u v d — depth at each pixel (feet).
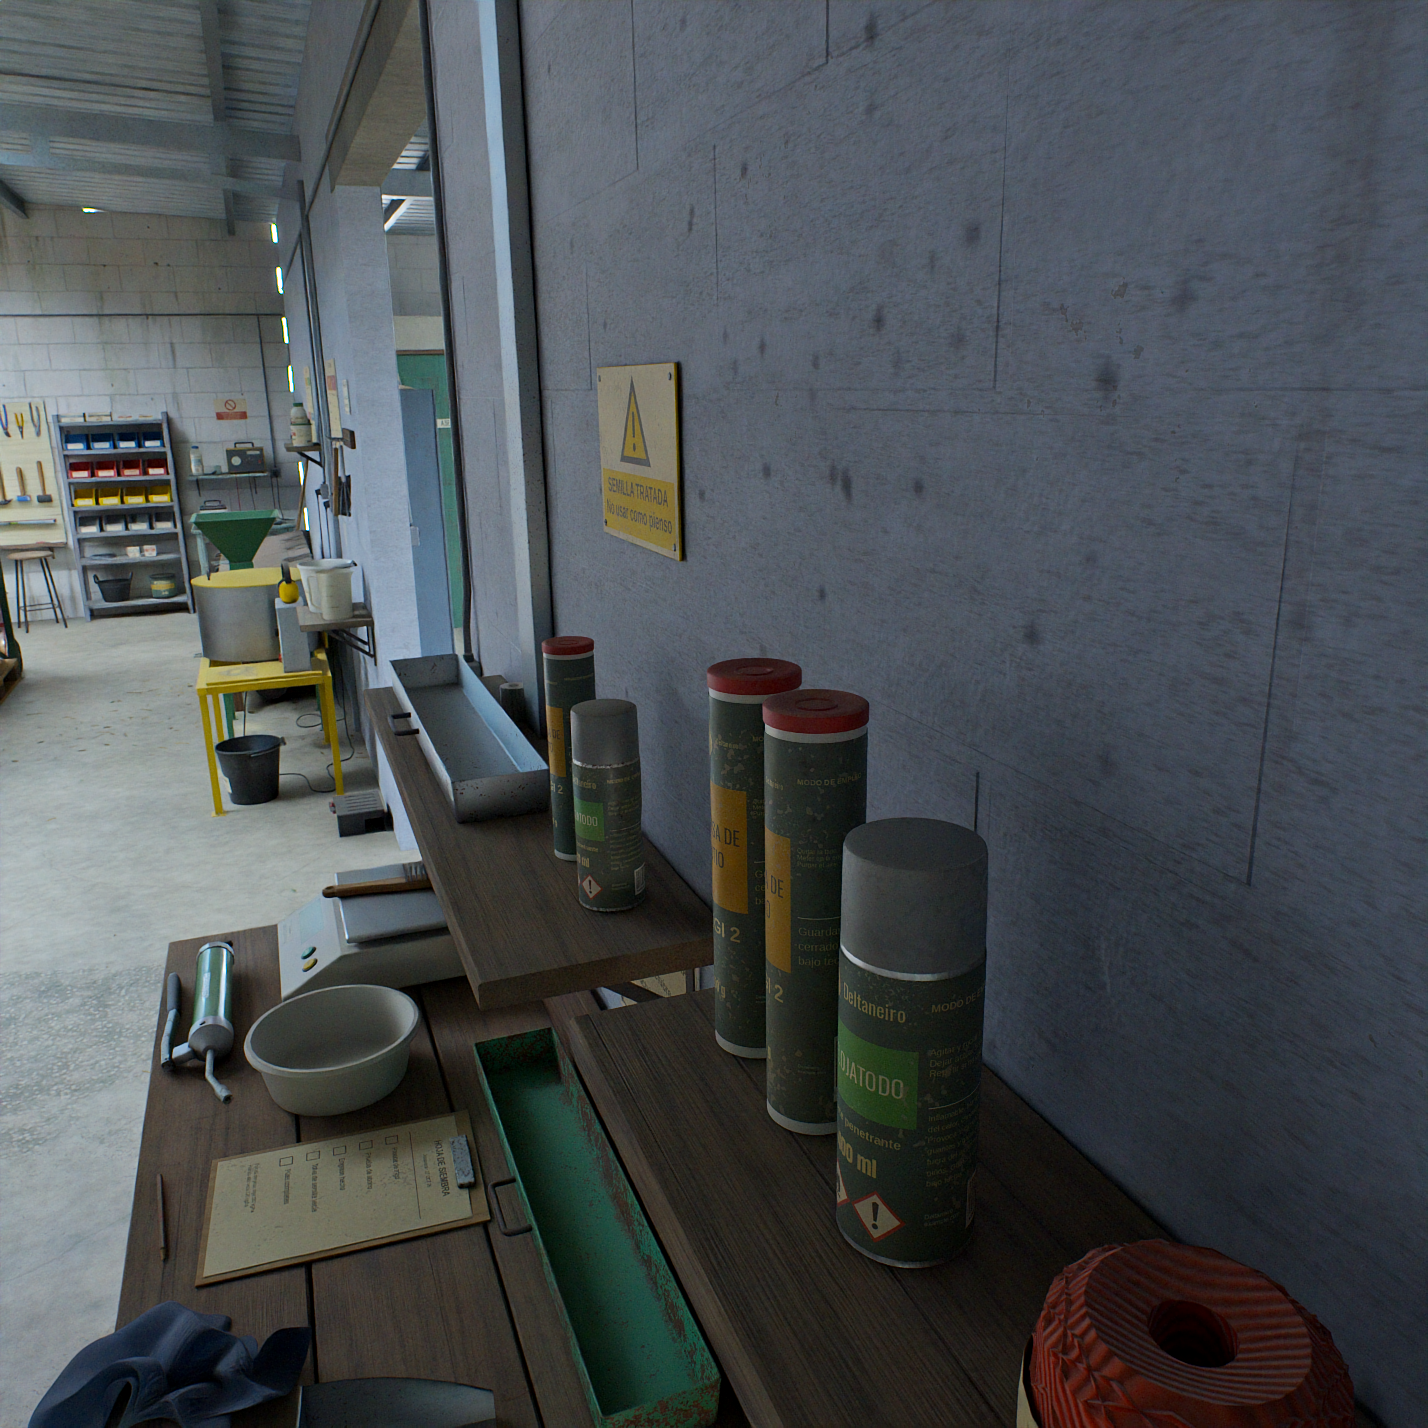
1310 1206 1.567
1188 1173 1.785
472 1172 4.776
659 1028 2.427
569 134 4.270
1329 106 1.350
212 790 16.922
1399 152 1.276
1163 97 1.585
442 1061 5.638
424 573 23.167
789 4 2.559
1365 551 1.375
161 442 31.258
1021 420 1.958
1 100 19.200
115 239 30.562
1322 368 1.399
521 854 4.190
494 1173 4.824
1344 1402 1.168
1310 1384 1.159
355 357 13.905
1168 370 1.633
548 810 4.616
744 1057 2.317
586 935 3.565
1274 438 1.479
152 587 32.248
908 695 2.418
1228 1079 1.683
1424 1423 1.437
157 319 31.340
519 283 4.999
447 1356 3.920
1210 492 1.588
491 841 4.315
